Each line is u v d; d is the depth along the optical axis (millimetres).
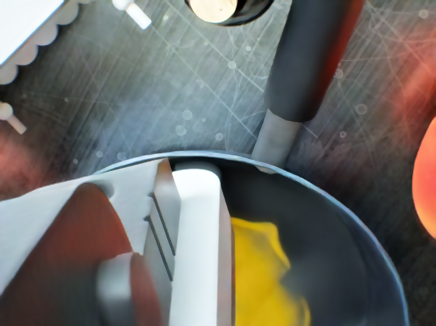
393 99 382
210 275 72
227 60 387
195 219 81
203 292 70
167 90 398
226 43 383
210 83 393
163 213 75
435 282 420
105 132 412
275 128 345
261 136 355
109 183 78
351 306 430
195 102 398
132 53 392
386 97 382
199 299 69
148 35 387
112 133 412
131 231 68
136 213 71
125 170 79
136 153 415
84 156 420
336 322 435
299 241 417
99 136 414
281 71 324
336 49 311
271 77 332
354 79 381
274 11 373
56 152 421
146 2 380
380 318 414
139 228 68
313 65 315
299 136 397
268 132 350
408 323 381
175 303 70
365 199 406
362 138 393
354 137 393
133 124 408
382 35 370
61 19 384
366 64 377
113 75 398
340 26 301
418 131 387
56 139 418
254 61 385
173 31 384
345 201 408
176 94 398
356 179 402
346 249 415
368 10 366
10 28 328
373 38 371
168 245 74
